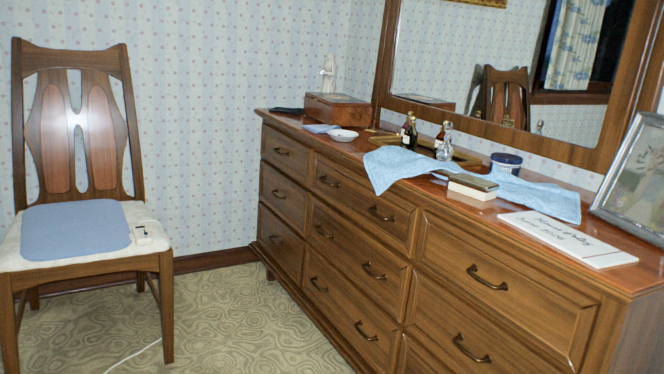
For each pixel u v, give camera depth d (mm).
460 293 1091
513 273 964
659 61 1074
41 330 1756
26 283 1351
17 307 1876
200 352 1714
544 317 909
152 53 1886
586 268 815
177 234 2172
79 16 1728
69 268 1392
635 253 895
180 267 2217
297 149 1771
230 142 2162
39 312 1857
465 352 1052
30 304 1842
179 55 1938
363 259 1443
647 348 882
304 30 2171
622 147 1042
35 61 1631
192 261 2238
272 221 2040
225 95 2083
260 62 2115
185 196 2135
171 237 2163
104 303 1950
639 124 1024
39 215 1548
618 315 800
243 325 1887
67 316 1848
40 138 1661
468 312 1073
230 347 1754
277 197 1898
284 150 1878
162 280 1533
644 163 998
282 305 2045
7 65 1668
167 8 1863
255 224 2358
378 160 1351
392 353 1339
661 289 788
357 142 1593
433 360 1193
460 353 1113
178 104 1996
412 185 1192
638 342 853
